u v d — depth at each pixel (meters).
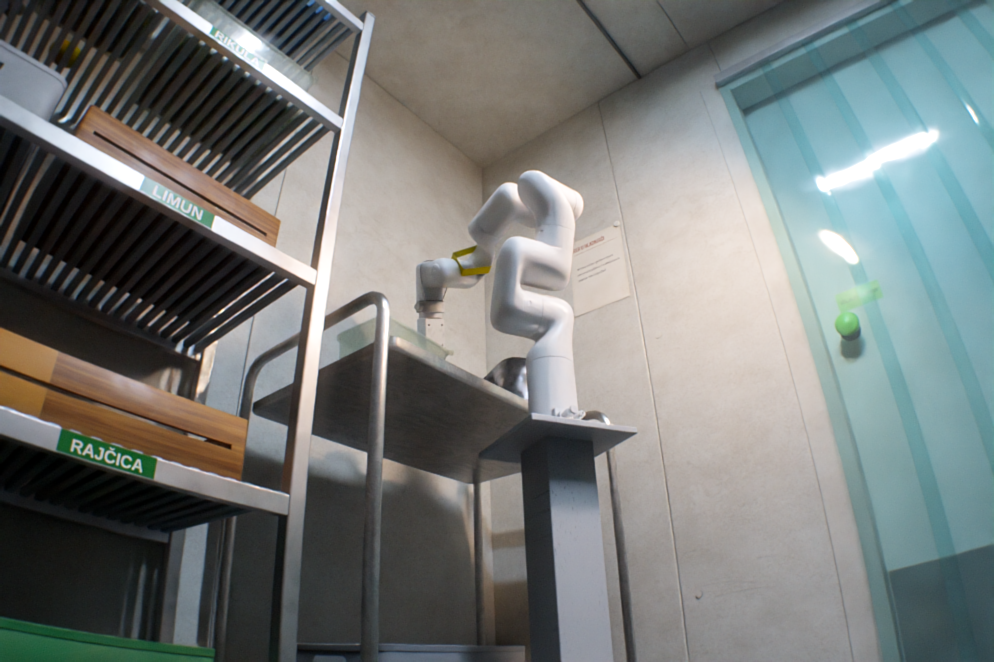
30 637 0.540
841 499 1.312
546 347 1.198
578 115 2.458
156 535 1.053
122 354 1.164
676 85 2.175
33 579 0.865
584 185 2.274
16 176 0.798
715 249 1.810
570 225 1.301
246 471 1.315
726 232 1.807
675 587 1.485
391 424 1.358
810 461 1.399
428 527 1.708
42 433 0.603
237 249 0.949
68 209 0.855
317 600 1.331
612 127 2.303
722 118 1.975
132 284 1.042
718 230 1.828
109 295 1.179
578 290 2.092
